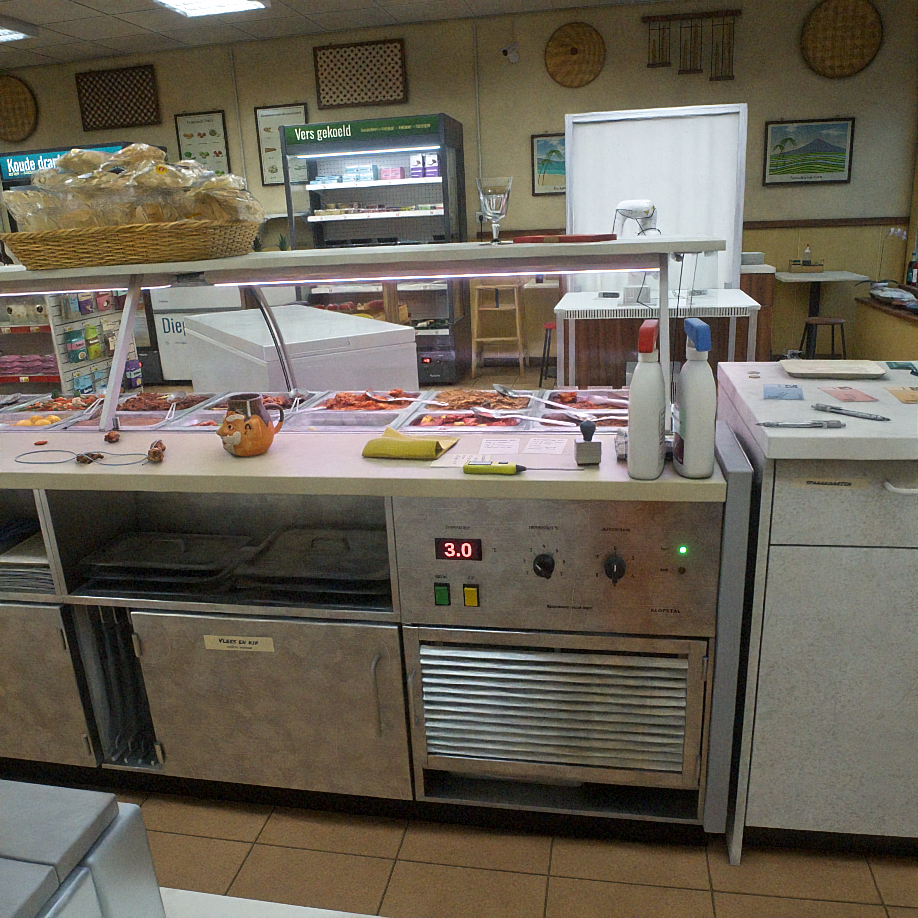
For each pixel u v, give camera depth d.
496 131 6.201
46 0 4.877
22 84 6.725
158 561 1.621
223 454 1.580
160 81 6.552
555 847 1.610
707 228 4.179
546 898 1.489
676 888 1.495
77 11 5.173
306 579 1.577
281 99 6.422
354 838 1.659
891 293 5.366
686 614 1.382
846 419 1.318
